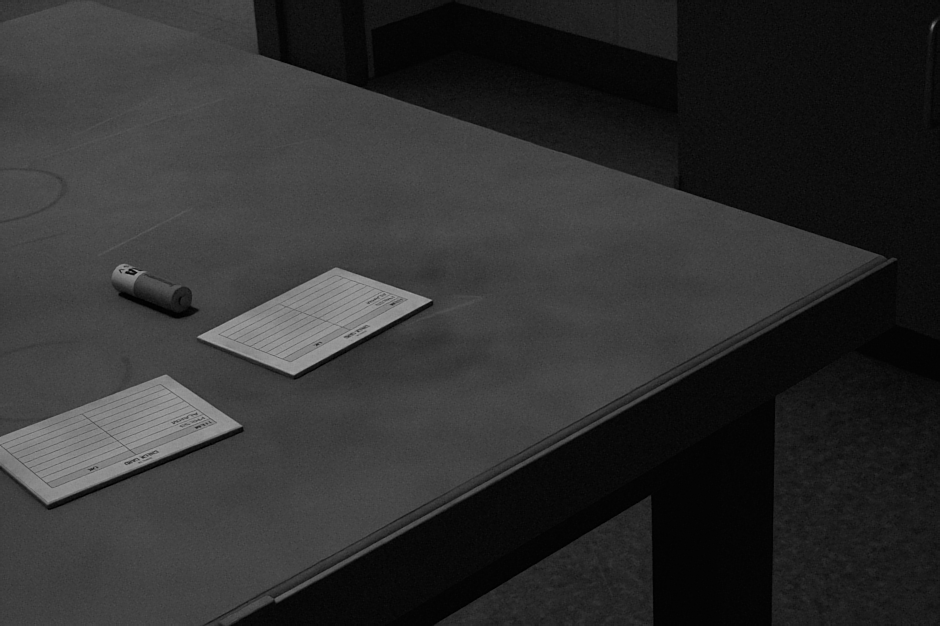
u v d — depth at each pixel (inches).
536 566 92.65
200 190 46.60
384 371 38.06
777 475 98.78
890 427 102.42
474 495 34.12
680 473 41.52
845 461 99.64
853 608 88.41
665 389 37.13
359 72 151.94
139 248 43.80
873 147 100.72
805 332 39.90
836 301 40.38
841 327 40.79
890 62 98.13
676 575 44.30
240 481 34.68
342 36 149.82
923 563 91.27
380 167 47.31
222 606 31.29
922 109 97.71
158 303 40.73
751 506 43.42
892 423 102.77
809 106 102.82
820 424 103.05
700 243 42.54
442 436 35.72
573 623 88.46
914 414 103.48
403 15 154.15
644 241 42.78
